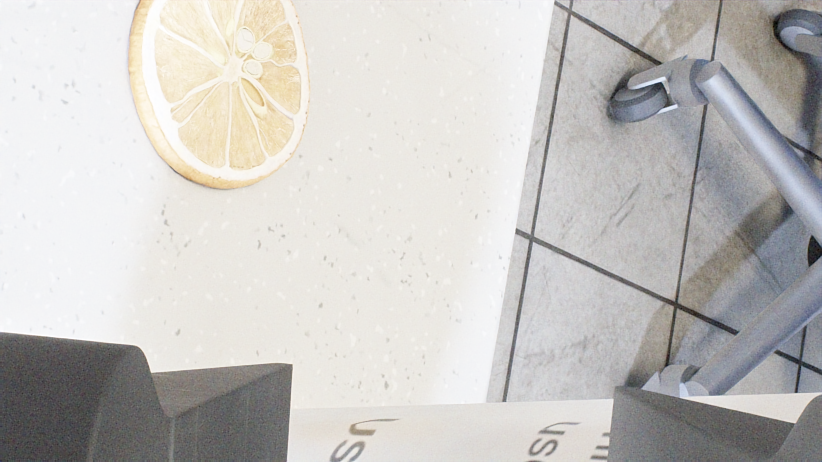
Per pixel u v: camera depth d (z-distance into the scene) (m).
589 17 1.811
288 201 0.445
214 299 0.429
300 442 0.364
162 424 0.148
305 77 0.446
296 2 0.450
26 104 0.398
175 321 0.421
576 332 1.778
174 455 0.153
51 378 0.132
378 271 0.464
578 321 1.780
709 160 1.928
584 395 1.781
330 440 0.360
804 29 1.984
